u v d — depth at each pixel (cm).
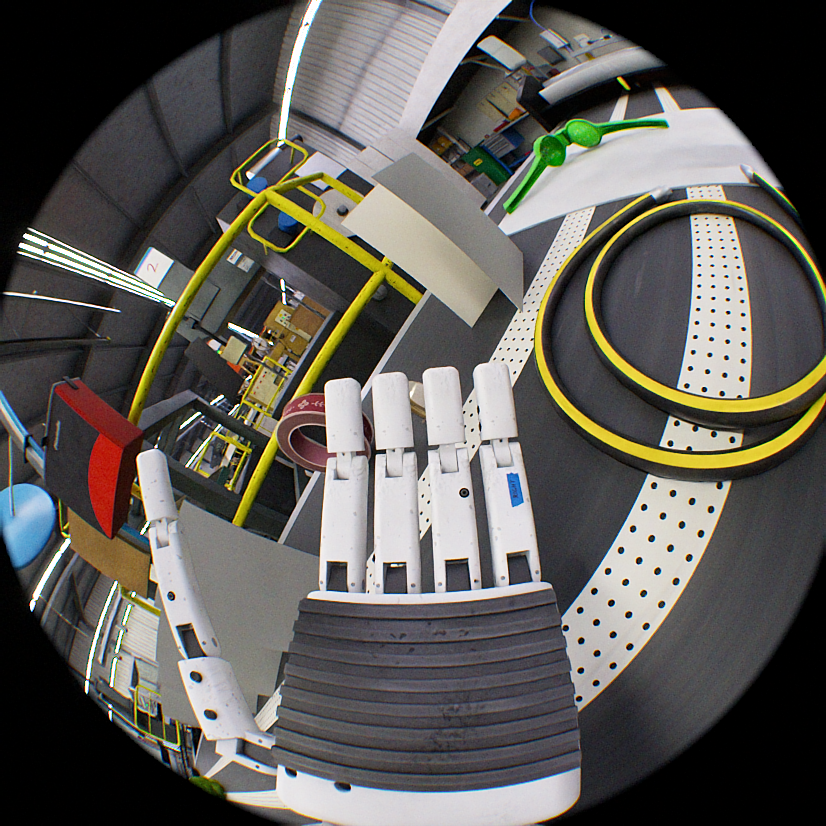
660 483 8.8
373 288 87.1
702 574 5.4
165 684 14.4
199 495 98.7
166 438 152.7
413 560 8.6
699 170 8.6
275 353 524.7
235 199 134.5
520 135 332.0
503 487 9.5
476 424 20.4
